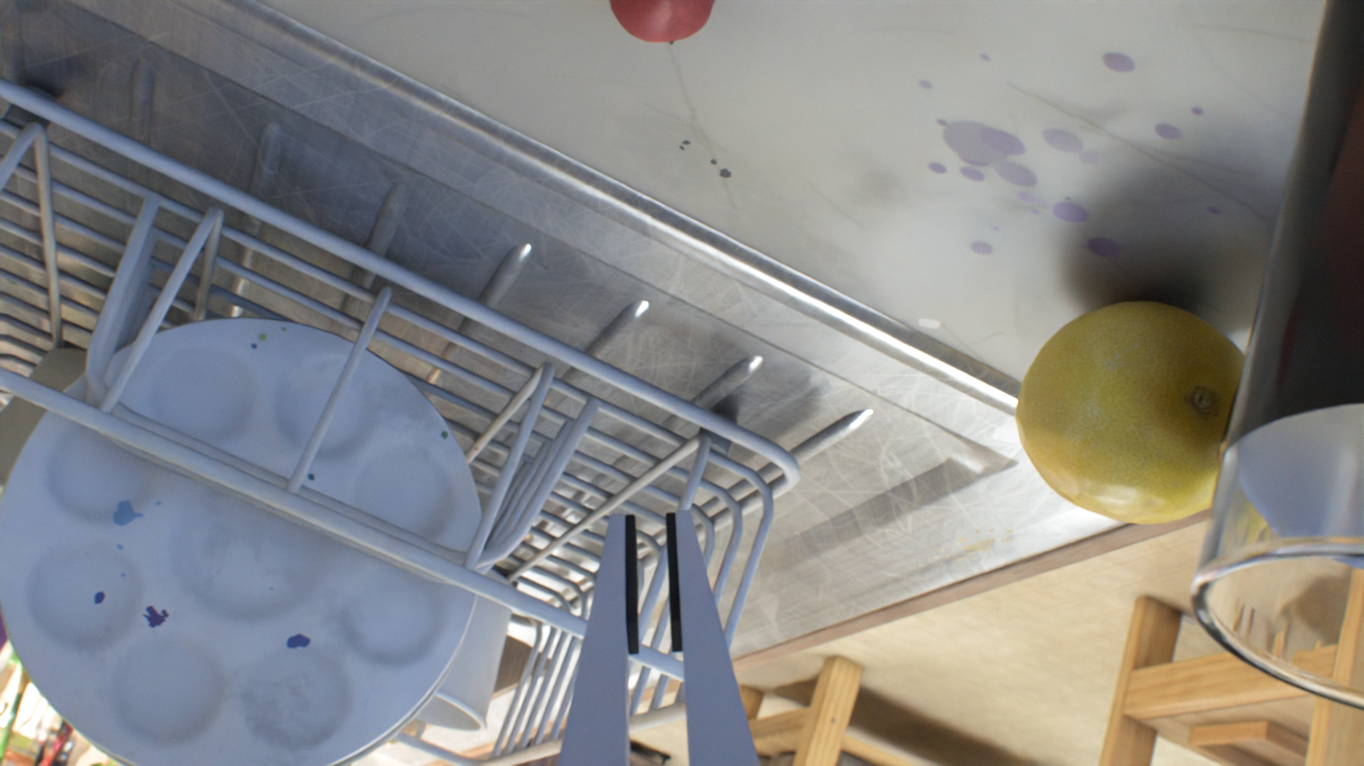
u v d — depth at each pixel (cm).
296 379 57.3
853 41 35.7
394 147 46.9
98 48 48.9
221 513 55.7
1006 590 322.5
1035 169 37.8
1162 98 34.0
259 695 54.9
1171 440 37.4
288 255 54.1
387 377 58.1
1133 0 31.6
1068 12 32.5
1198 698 269.6
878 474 58.8
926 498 57.9
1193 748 294.5
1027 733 413.2
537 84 41.7
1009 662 364.5
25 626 52.5
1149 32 32.3
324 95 45.5
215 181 50.8
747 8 35.9
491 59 41.3
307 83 45.2
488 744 145.8
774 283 46.4
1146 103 34.3
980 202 39.8
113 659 53.2
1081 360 38.8
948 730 436.8
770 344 50.5
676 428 60.6
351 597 56.4
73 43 49.1
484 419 67.6
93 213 61.2
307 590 55.8
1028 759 436.4
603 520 68.6
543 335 53.3
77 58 49.9
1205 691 268.6
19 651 52.3
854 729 471.6
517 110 43.2
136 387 55.2
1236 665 263.8
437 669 56.5
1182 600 296.3
